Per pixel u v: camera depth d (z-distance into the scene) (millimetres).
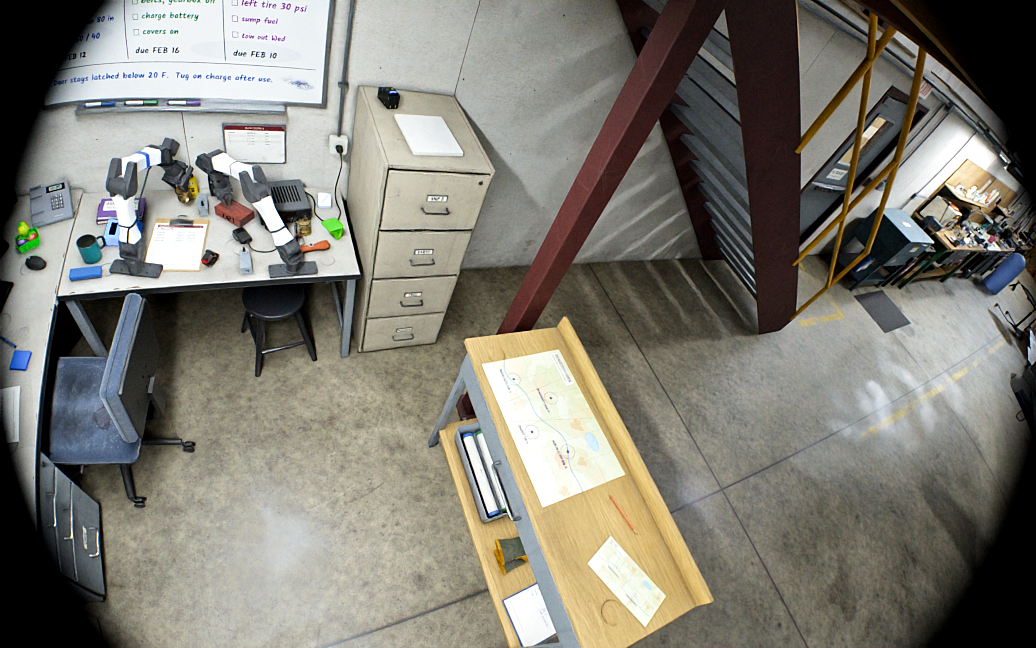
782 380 3862
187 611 1634
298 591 1838
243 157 2056
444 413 2159
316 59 1823
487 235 3167
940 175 5264
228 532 1876
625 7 2112
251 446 2136
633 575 1413
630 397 3154
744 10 1269
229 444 2103
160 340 2275
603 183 1444
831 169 4254
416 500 2258
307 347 2433
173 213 1914
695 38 1108
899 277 6071
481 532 2056
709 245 4403
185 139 1876
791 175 2123
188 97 1723
